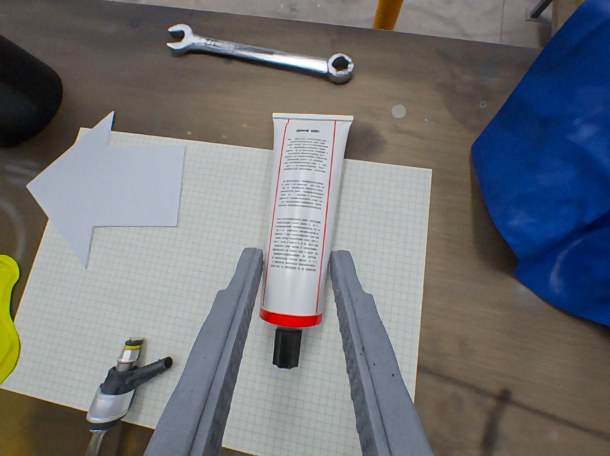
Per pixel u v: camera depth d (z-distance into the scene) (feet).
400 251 0.467
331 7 4.158
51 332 0.488
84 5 0.649
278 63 0.552
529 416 0.405
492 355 0.426
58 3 0.657
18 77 0.511
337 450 0.414
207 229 0.503
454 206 0.479
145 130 0.562
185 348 0.463
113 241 0.514
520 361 0.421
